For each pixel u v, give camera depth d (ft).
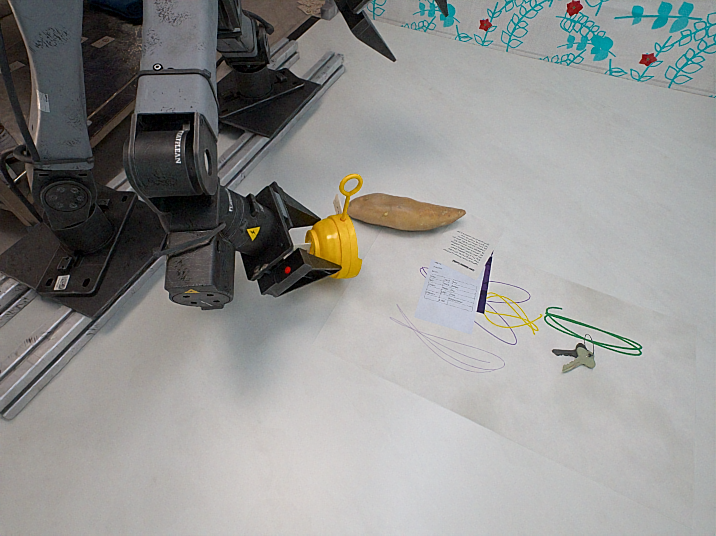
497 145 2.783
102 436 1.715
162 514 1.562
